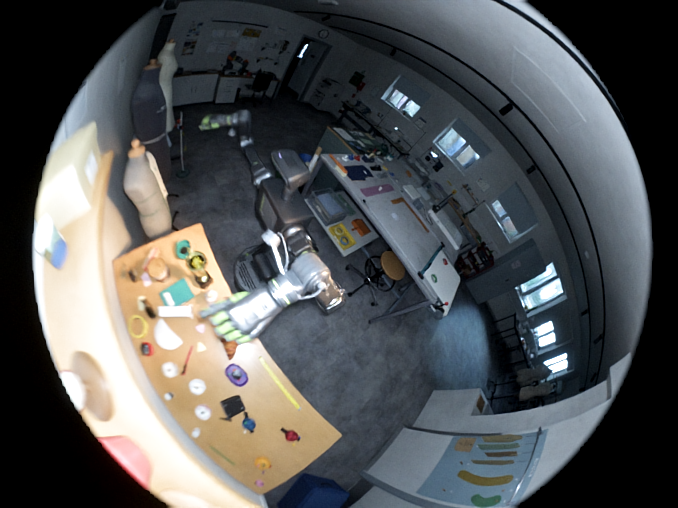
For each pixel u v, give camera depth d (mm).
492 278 3328
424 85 3006
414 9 480
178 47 983
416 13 530
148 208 586
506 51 329
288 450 470
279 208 777
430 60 1549
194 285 653
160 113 484
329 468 954
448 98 2835
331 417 1311
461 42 611
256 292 313
